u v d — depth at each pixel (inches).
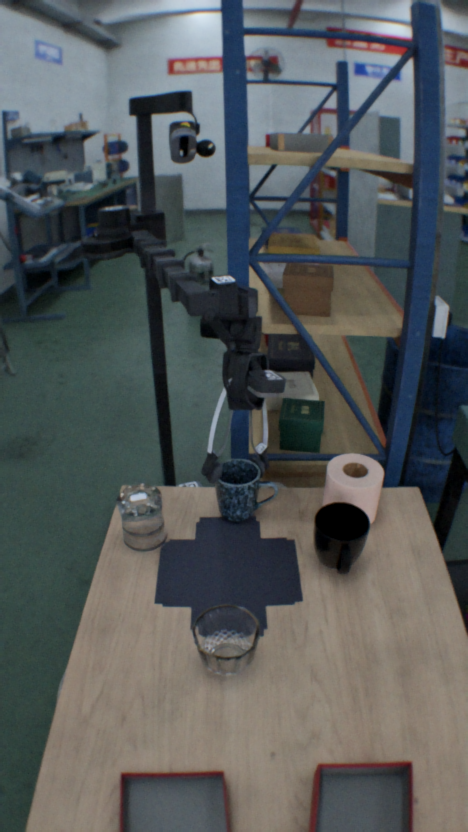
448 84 245.76
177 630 29.87
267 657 27.96
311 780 20.87
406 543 35.31
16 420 99.88
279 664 27.48
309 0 186.40
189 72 258.52
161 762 22.13
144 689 26.16
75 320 147.96
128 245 48.24
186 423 97.15
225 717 24.56
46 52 169.22
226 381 34.75
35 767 41.08
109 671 27.16
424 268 36.09
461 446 45.04
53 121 177.50
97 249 46.85
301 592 32.15
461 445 45.04
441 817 17.66
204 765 21.99
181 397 105.69
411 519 37.45
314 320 42.34
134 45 249.15
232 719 24.44
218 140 281.88
